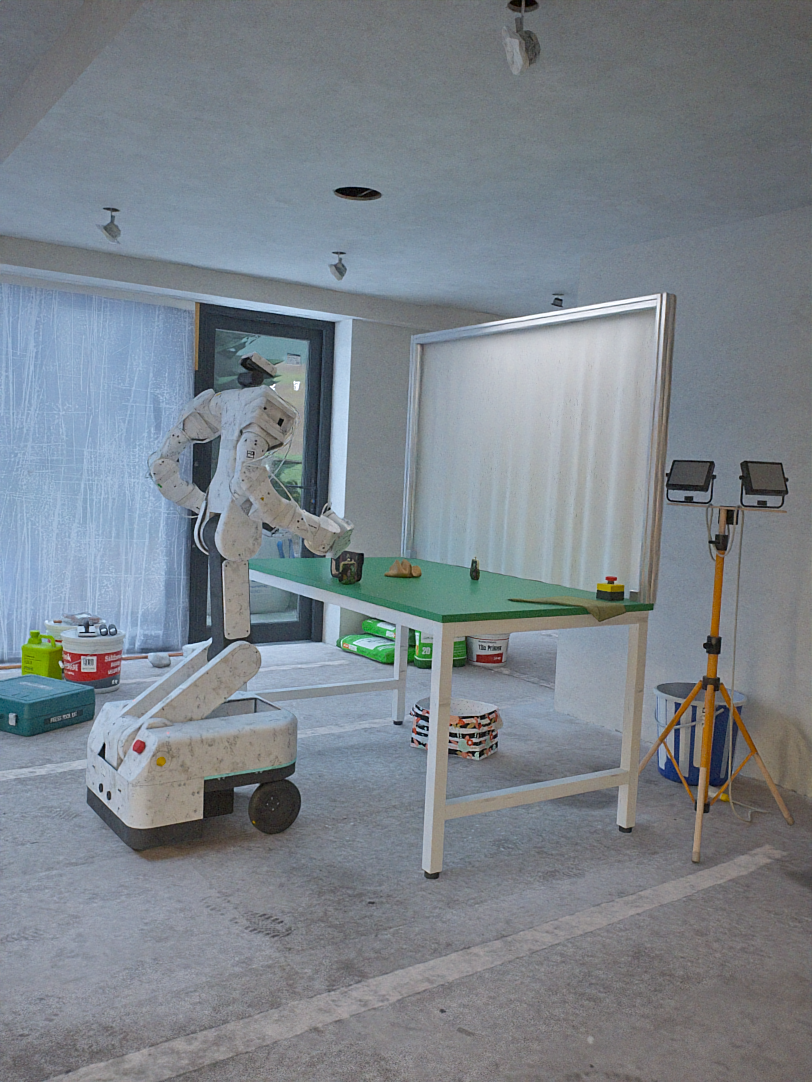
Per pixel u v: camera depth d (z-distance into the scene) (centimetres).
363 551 646.3
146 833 286.2
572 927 258.8
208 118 311.1
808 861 312.3
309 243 480.2
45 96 314.6
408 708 487.6
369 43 250.5
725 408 409.0
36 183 395.8
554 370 369.4
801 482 379.3
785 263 384.8
